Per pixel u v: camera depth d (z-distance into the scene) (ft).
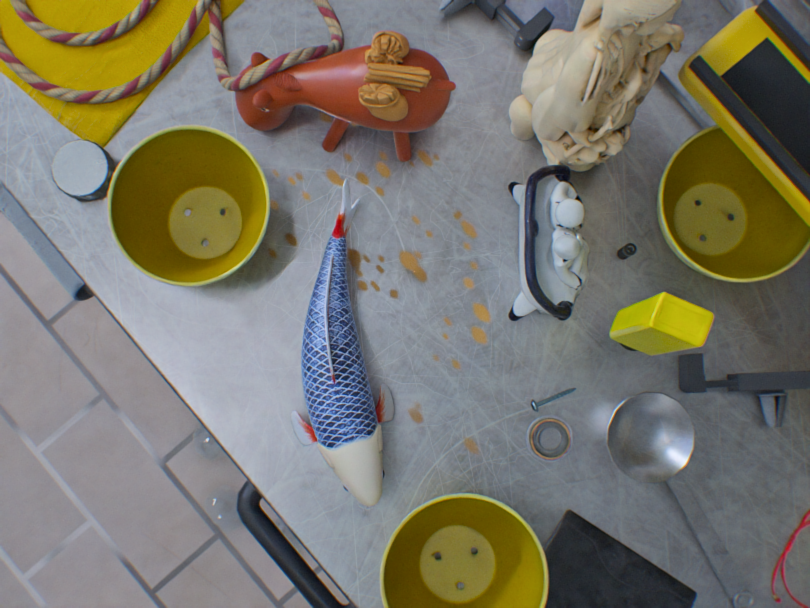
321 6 2.529
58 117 2.530
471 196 2.516
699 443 2.457
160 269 2.354
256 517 2.766
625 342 2.268
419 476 2.448
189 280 2.329
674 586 2.405
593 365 2.475
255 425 2.460
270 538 2.760
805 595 2.422
